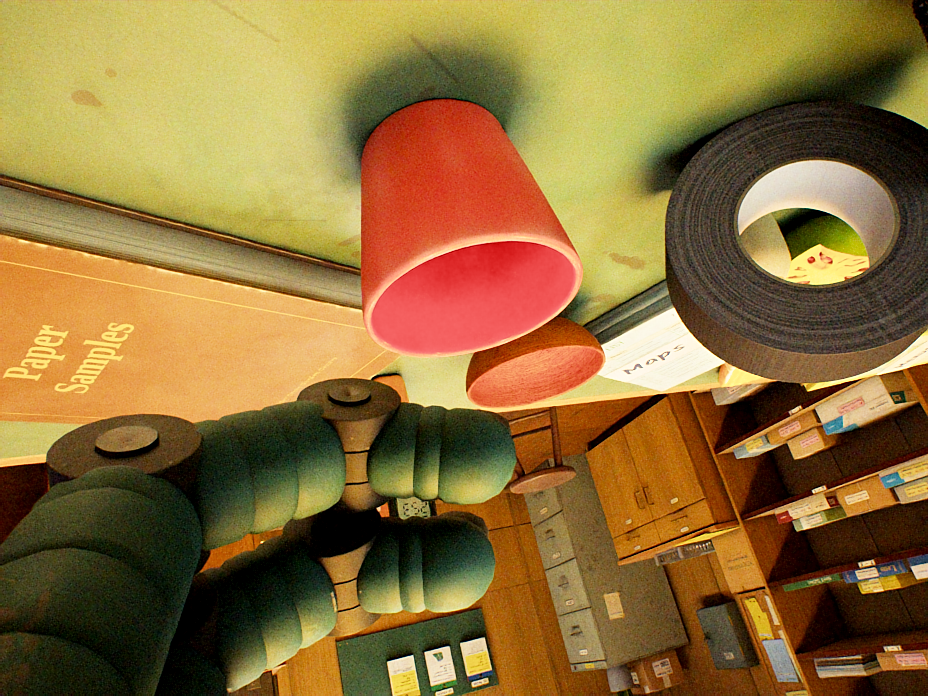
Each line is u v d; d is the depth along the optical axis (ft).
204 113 0.961
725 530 10.754
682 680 13.307
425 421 0.248
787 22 1.068
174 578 0.173
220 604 0.222
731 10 1.018
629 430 12.362
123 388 1.430
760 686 11.888
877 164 1.161
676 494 11.252
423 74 0.991
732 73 1.145
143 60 0.863
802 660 9.607
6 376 1.276
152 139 0.982
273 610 0.229
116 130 0.952
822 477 10.310
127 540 0.165
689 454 10.920
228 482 0.212
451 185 0.915
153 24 0.822
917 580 8.373
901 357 2.818
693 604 13.393
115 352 1.289
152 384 1.445
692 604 13.421
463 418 0.250
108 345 1.260
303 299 1.275
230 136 1.011
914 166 1.142
